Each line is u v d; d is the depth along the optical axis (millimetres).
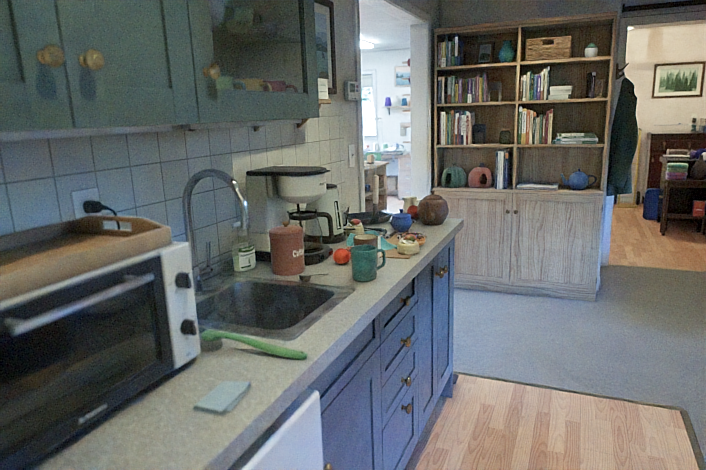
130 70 956
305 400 1056
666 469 2053
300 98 1524
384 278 1576
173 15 1036
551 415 2437
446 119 3987
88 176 1227
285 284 1545
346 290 1473
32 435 746
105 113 902
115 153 1294
